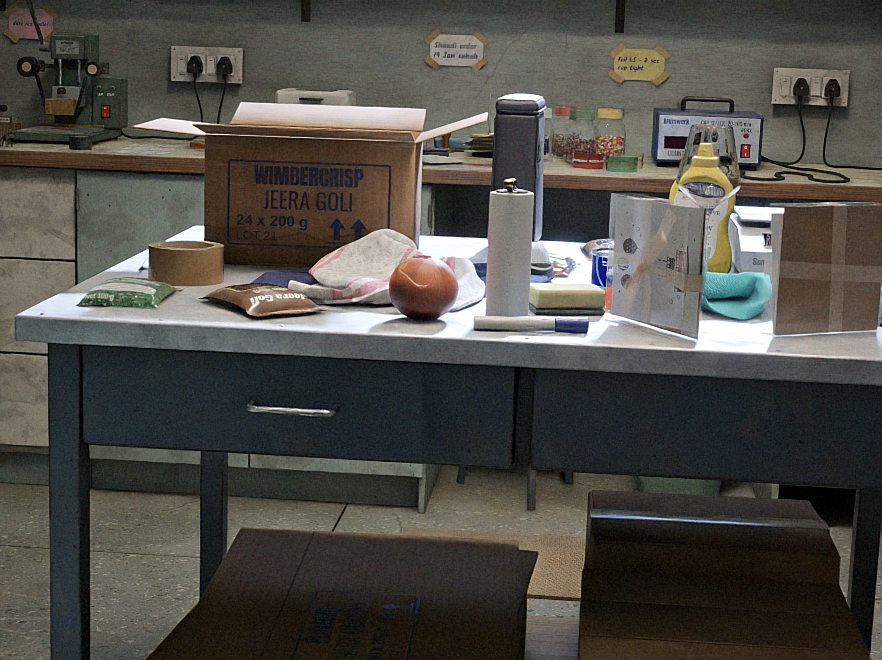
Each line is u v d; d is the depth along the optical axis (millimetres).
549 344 1906
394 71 4445
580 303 2080
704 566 2432
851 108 4355
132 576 3537
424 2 4405
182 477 4148
